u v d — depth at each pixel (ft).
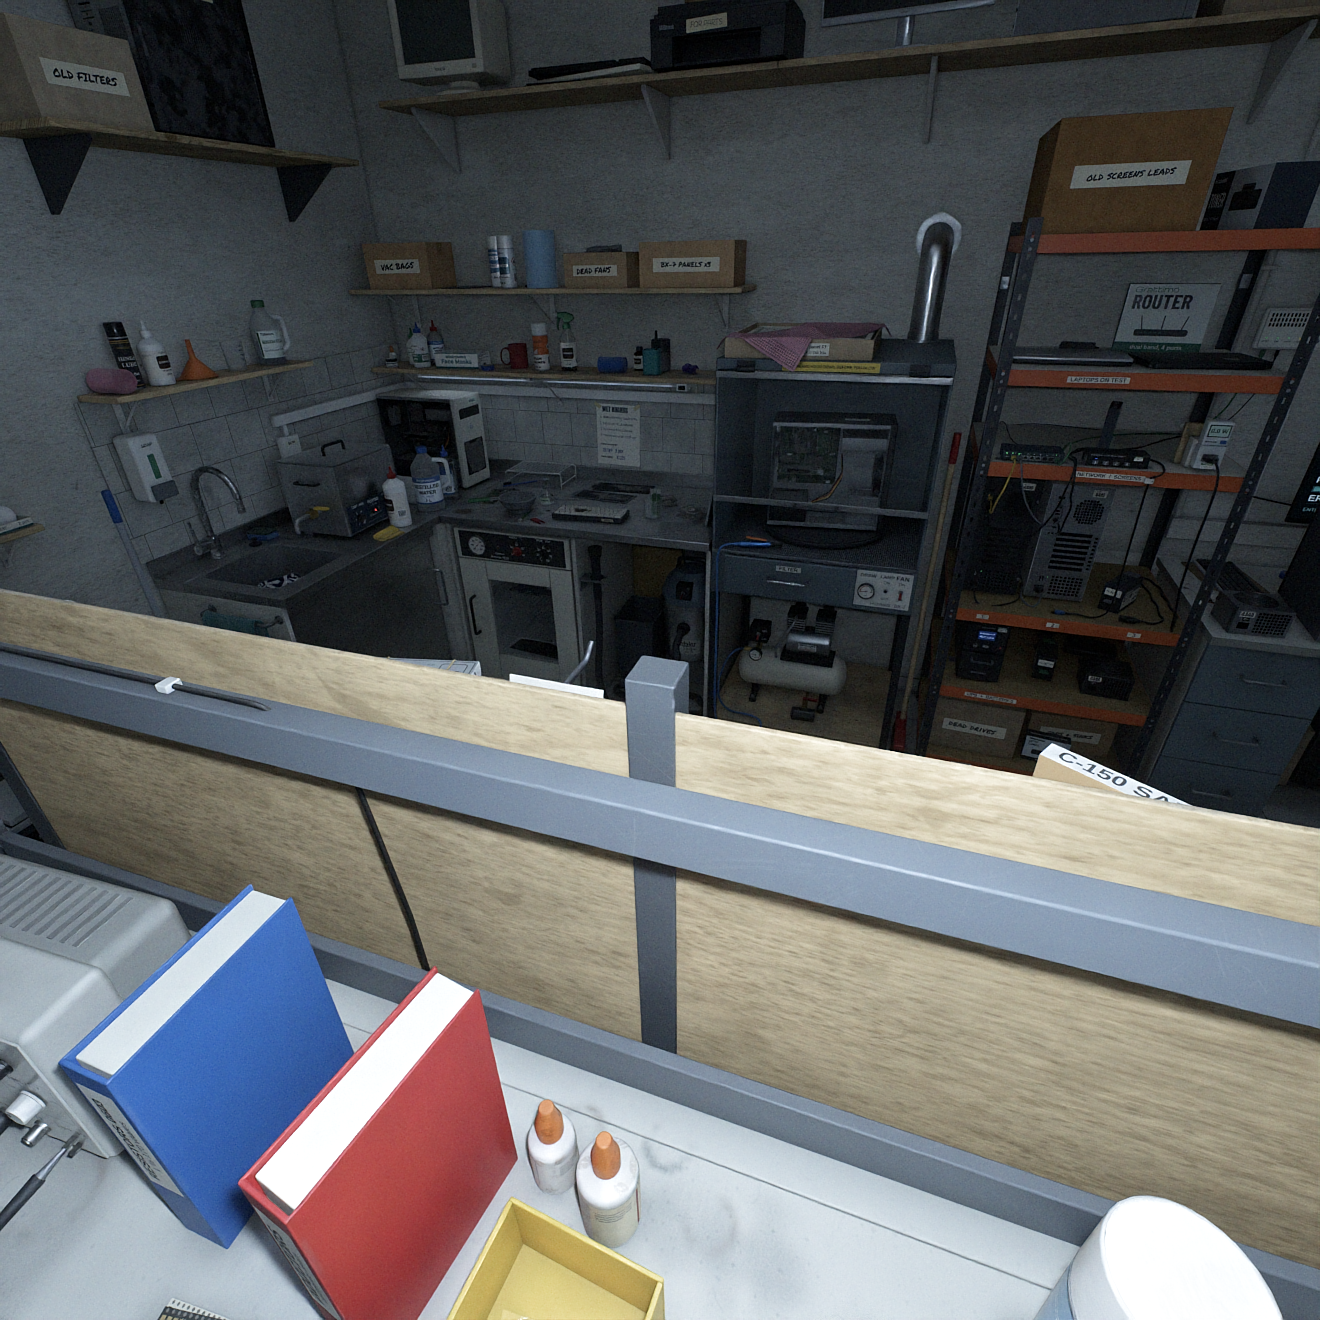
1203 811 1.065
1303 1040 1.196
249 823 2.024
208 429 8.311
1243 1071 1.270
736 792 1.352
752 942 1.546
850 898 1.133
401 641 9.584
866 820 1.280
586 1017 1.922
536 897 1.732
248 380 8.710
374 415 10.837
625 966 1.747
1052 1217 1.433
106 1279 1.442
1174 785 8.092
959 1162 1.463
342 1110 1.137
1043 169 6.592
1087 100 7.189
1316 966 0.919
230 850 2.140
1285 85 6.691
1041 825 1.165
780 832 1.145
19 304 6.432
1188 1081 1.323
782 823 1.163
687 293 8.543
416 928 1.825
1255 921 0.978
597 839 1.269
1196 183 5.928
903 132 7.797
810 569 8.288
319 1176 1.056
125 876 2.190
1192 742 7.788
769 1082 1.781
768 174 8.401
